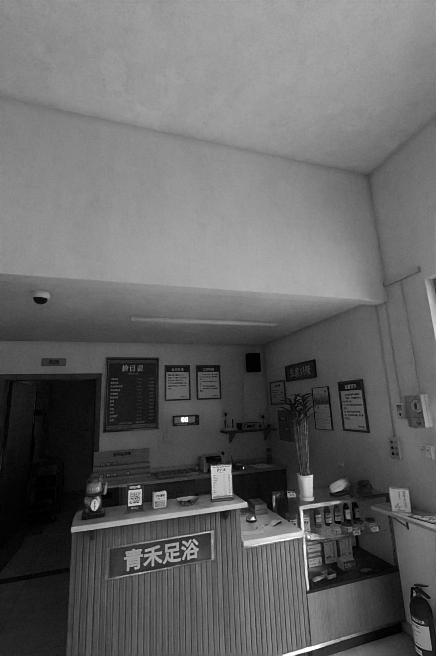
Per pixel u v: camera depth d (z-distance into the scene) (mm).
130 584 1973
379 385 2775
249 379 4712
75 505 6091
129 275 2093
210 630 2050
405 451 2513
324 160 2758
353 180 2894
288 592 2242
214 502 2218
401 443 2550
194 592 2068
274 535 2274
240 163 2555
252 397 4667
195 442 4291
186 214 2313
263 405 4691
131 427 4084
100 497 2055
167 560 2057
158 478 3721
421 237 2439
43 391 6332
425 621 2171
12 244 1920
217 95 2139
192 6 1657
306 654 2281
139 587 1984
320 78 2054
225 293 2363
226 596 2119
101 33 1759
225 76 2017
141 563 2011
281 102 2208
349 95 2177
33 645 2479
